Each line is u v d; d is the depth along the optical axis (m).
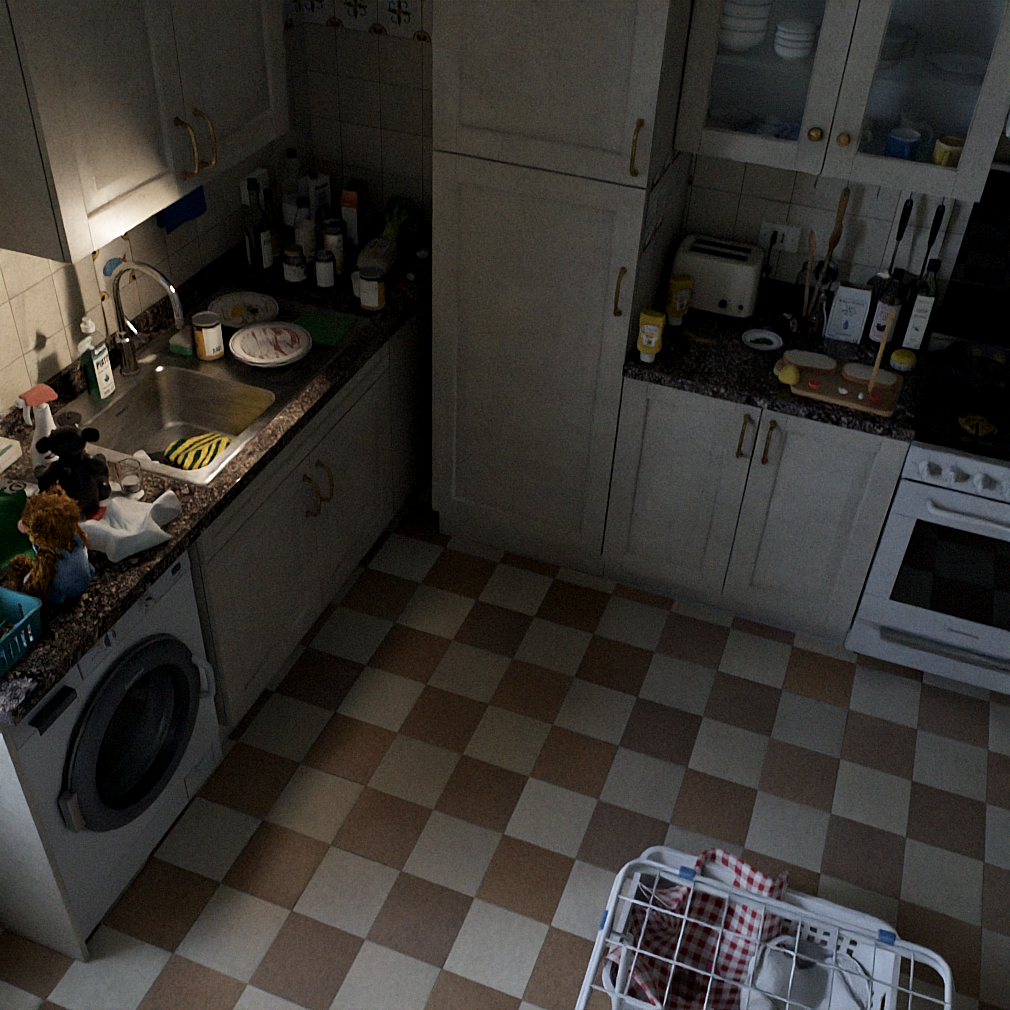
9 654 2.101
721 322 3.294
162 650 2.487
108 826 2.456
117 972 2.539
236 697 2.936
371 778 3.005
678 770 3.076
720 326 3.274
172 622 2.578
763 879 2.480
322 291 3.330
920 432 2.960
